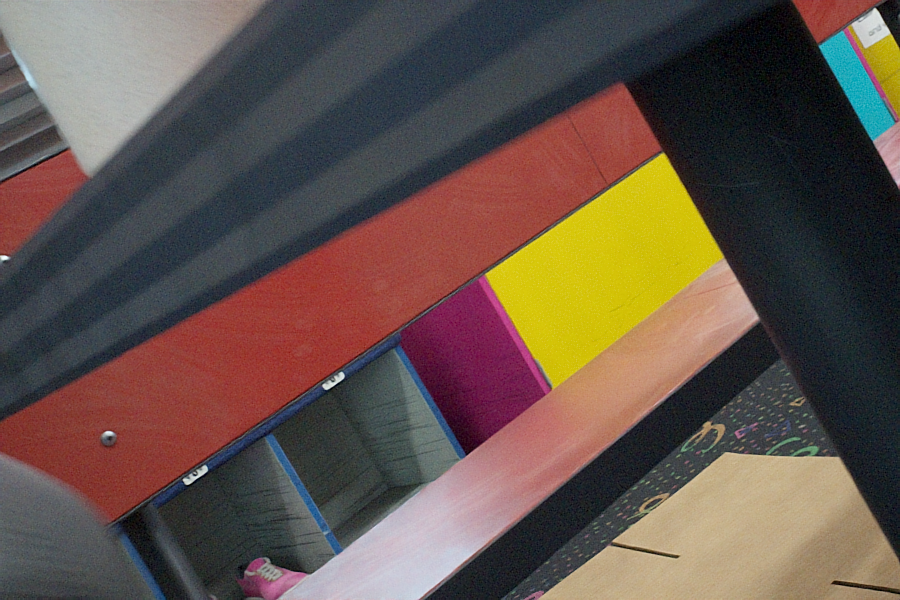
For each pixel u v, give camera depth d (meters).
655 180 3.202
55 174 1.165
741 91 0.550
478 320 2.974
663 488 2.492
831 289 0.555
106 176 0.316
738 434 2.543
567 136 1.440
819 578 1.780
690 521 2.234
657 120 0.573
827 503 1.996
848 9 1.699
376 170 0.230
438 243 1.333
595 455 1.074
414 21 0.203
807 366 0.573
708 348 1.188
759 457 2.336
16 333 0.426
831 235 0.553
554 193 1.414
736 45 0.550
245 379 1.204
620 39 0.174
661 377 1.184
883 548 1.758
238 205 0.273
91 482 1.117
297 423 3.235
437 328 3.115
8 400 0.471
